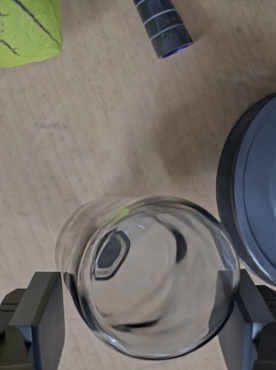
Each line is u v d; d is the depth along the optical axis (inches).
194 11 8.99
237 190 8.22
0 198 8.12
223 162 8.83
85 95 8.49
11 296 5.21
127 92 8.66
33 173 8.26
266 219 8.38
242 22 9.21
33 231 8.23
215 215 8.96
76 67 8.47
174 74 8.86
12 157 8.19
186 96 8.90
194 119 8.92
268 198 8.39
